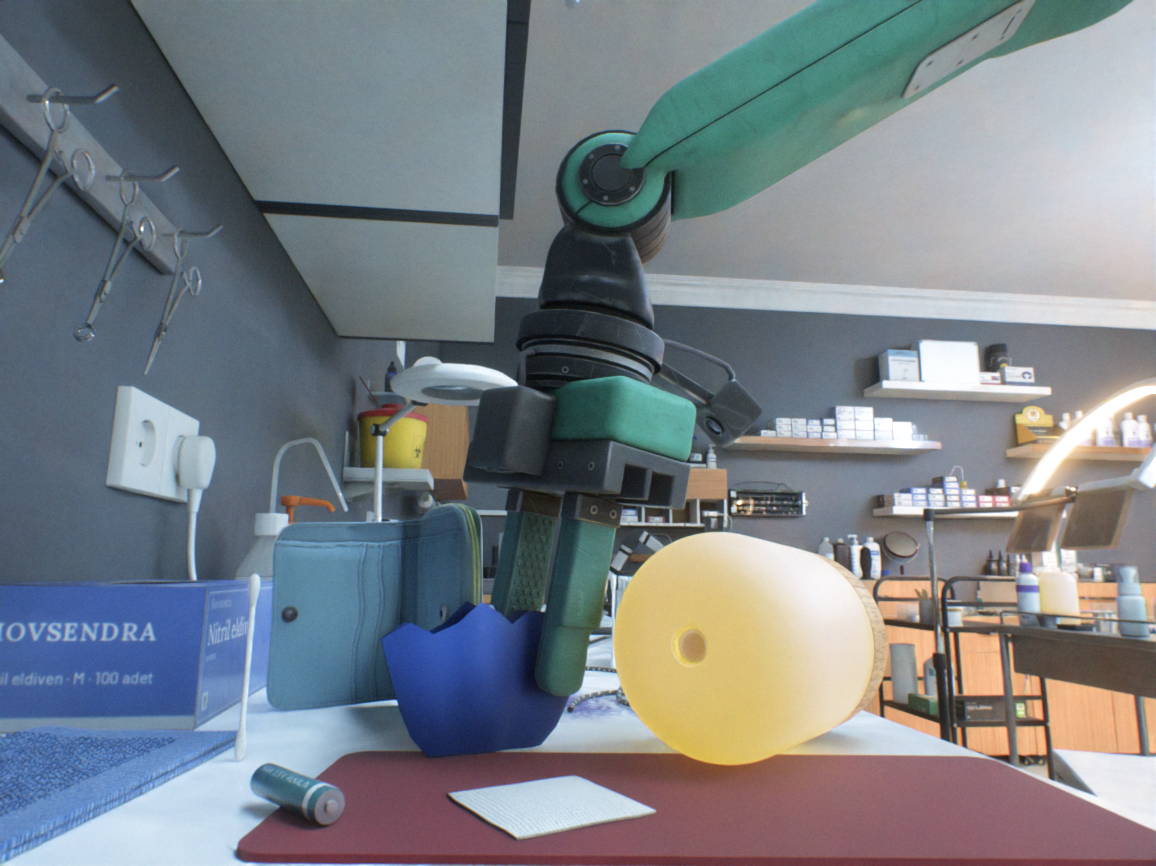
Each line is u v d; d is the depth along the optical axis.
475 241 1.061
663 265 4.476
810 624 0.284
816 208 3.759
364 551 0.453
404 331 1.465
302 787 0.235
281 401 1.111
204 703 0.388
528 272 4.556
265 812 0.250
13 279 0.482
